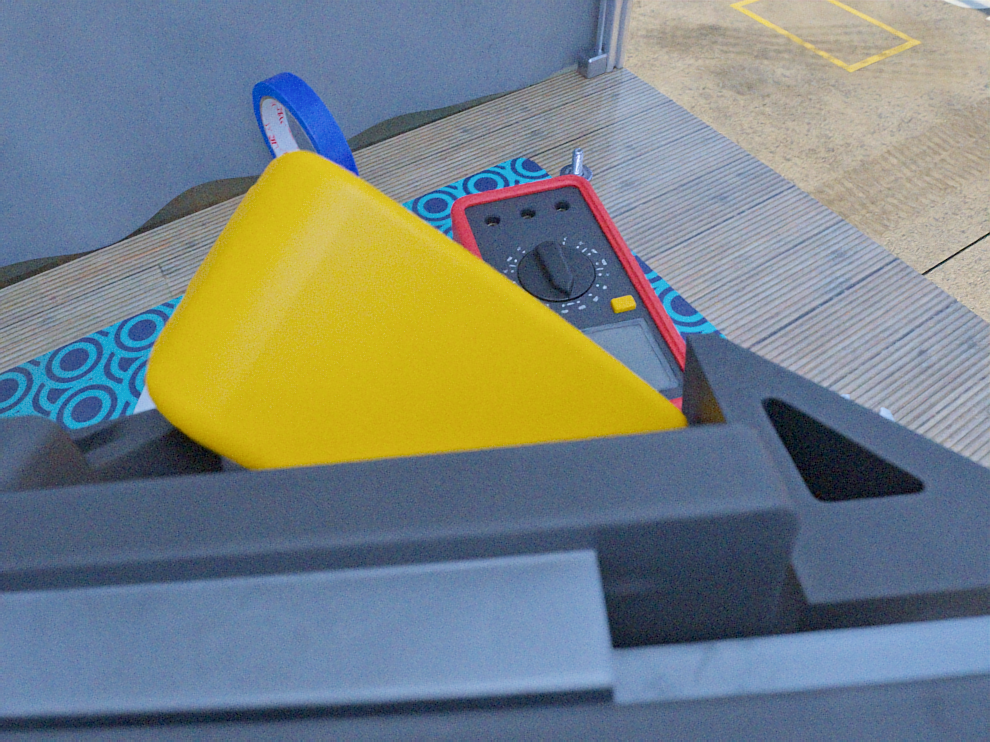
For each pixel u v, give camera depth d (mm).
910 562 58
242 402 64
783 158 1869
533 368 72
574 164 452
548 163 476
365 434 67
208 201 568
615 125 503
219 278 66
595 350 76
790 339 371
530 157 481
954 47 2243
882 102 2037
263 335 63
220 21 388
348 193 64
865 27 2338
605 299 334
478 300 68
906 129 1945
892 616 58
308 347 64
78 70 369
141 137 423
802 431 77
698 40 2299
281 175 67
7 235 412
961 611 57
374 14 450
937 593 55
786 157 1872
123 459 61
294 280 64
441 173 473
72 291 411
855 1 2466
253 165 472
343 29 442
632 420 81
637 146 486
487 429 71
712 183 458
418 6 455
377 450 68
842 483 75
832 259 409
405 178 470
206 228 444
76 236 423
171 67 404
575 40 543
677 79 2142
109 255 431
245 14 392
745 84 2115
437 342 68
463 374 69
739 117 2000
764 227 428
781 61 2200
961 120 1967
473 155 485
